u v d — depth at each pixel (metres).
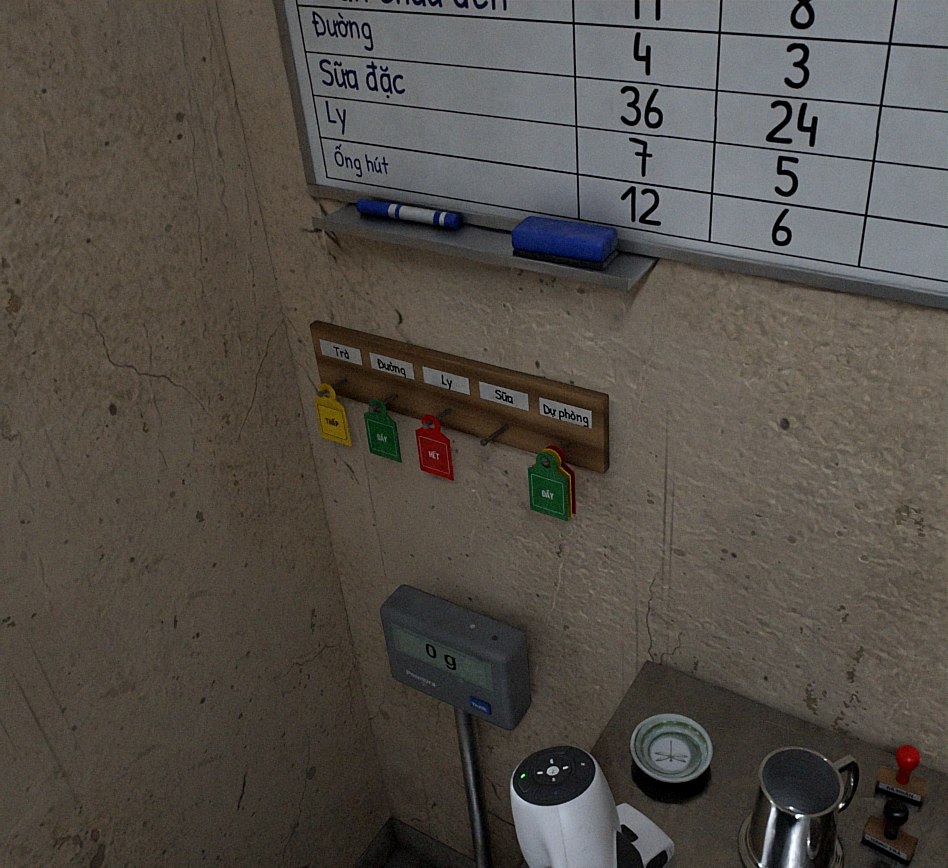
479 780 1.611
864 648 1.150
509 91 1.005
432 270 1.201
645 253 1.015
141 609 1.292
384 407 1.288
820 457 1.048
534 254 1.029
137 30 1.079
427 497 1.432
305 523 1.548
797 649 1.206
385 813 2.006
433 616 1.423
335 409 1.343
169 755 1.407
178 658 1.375
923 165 0.833
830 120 0.854
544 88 0.983
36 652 1.164
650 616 1.314
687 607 1.269
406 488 1.447
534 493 1.207
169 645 1.353
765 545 1.149
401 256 1.216
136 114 1.104
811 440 1.044
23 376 1.062
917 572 1.059
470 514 1.401
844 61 0.824
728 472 1.123
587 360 1.147
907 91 0.811
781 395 1.035
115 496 1.210
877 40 0.803
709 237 0.972
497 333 1.198
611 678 1.424
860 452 1.020
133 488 1.231
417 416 1.327
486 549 1.422
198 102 1.174
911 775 1.139
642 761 1.183
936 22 0.774
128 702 1.313
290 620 1.575
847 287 0.920
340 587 1.673
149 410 1.223
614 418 1.170
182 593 1.350
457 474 1.371
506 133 1.032
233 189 1.254
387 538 1.536
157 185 1.152
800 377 1.012
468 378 1.239
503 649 1.362
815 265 0.929
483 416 1.260
